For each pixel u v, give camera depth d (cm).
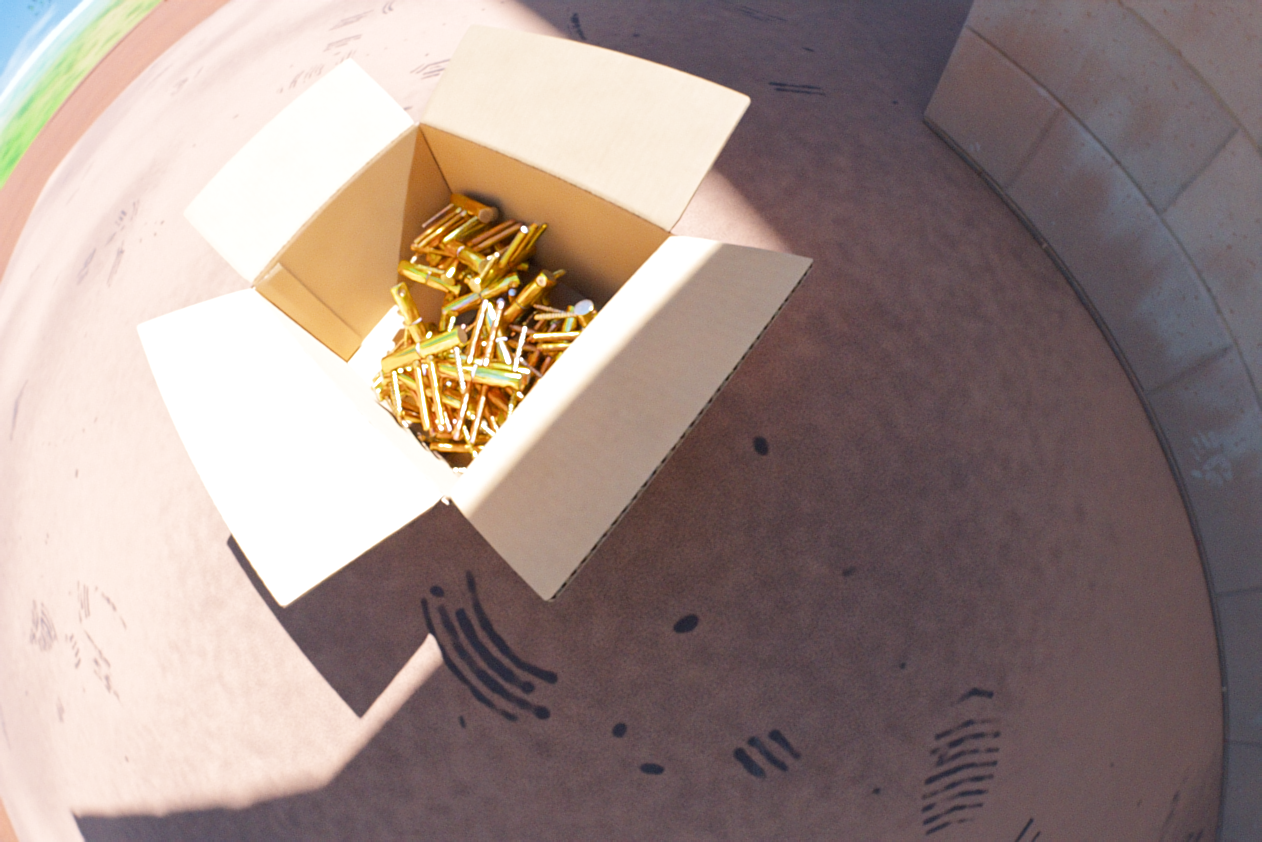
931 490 43.9
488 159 37.2
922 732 36.3
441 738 39.5
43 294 78.2
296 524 21.2
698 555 43.9
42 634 41.9
